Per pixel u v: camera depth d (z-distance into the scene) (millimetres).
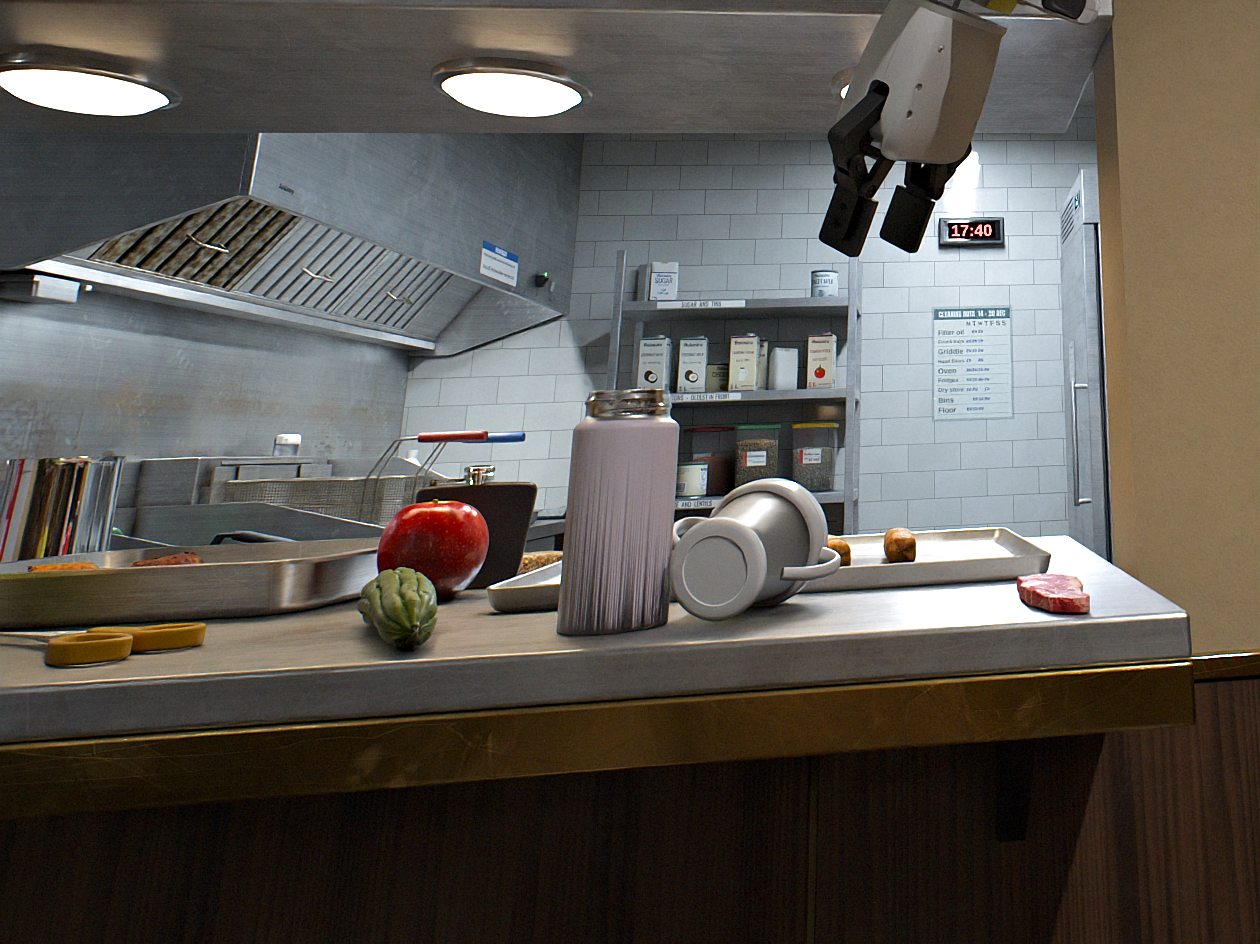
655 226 4276
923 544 1140
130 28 874
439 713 599
